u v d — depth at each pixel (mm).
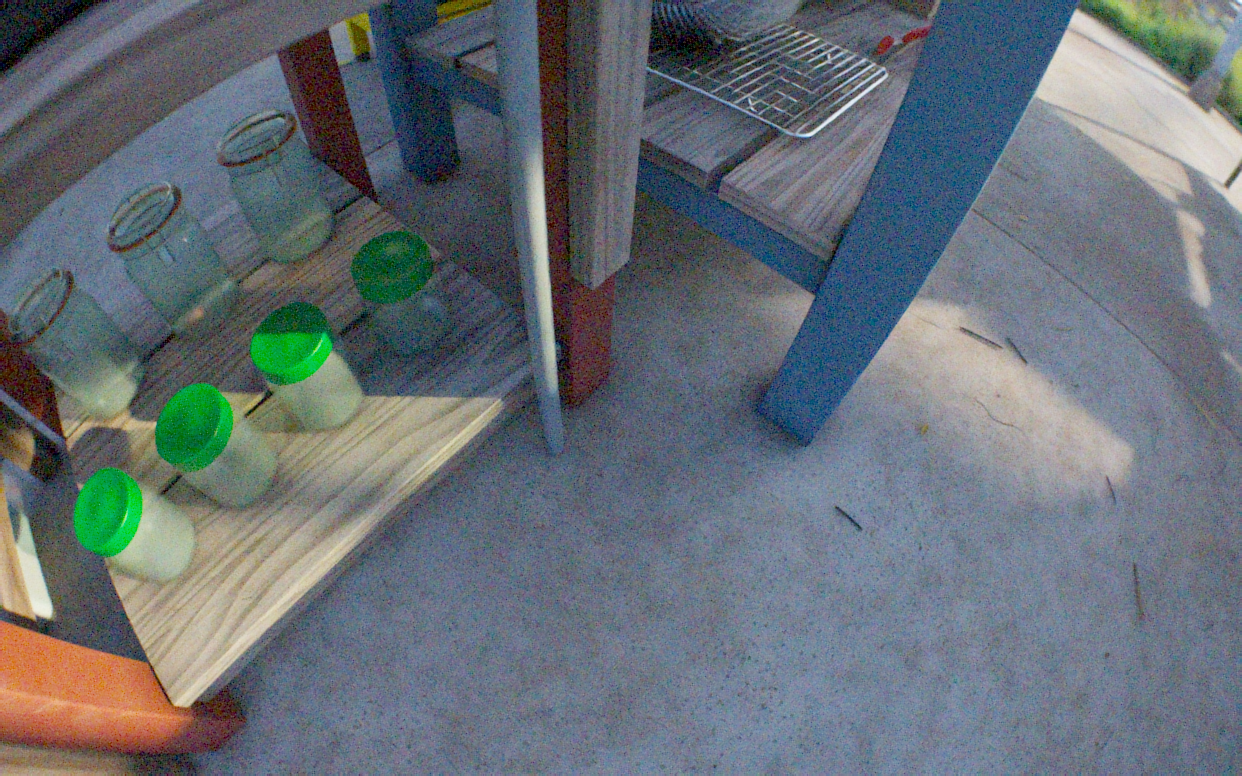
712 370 583
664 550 476
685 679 414
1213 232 961
